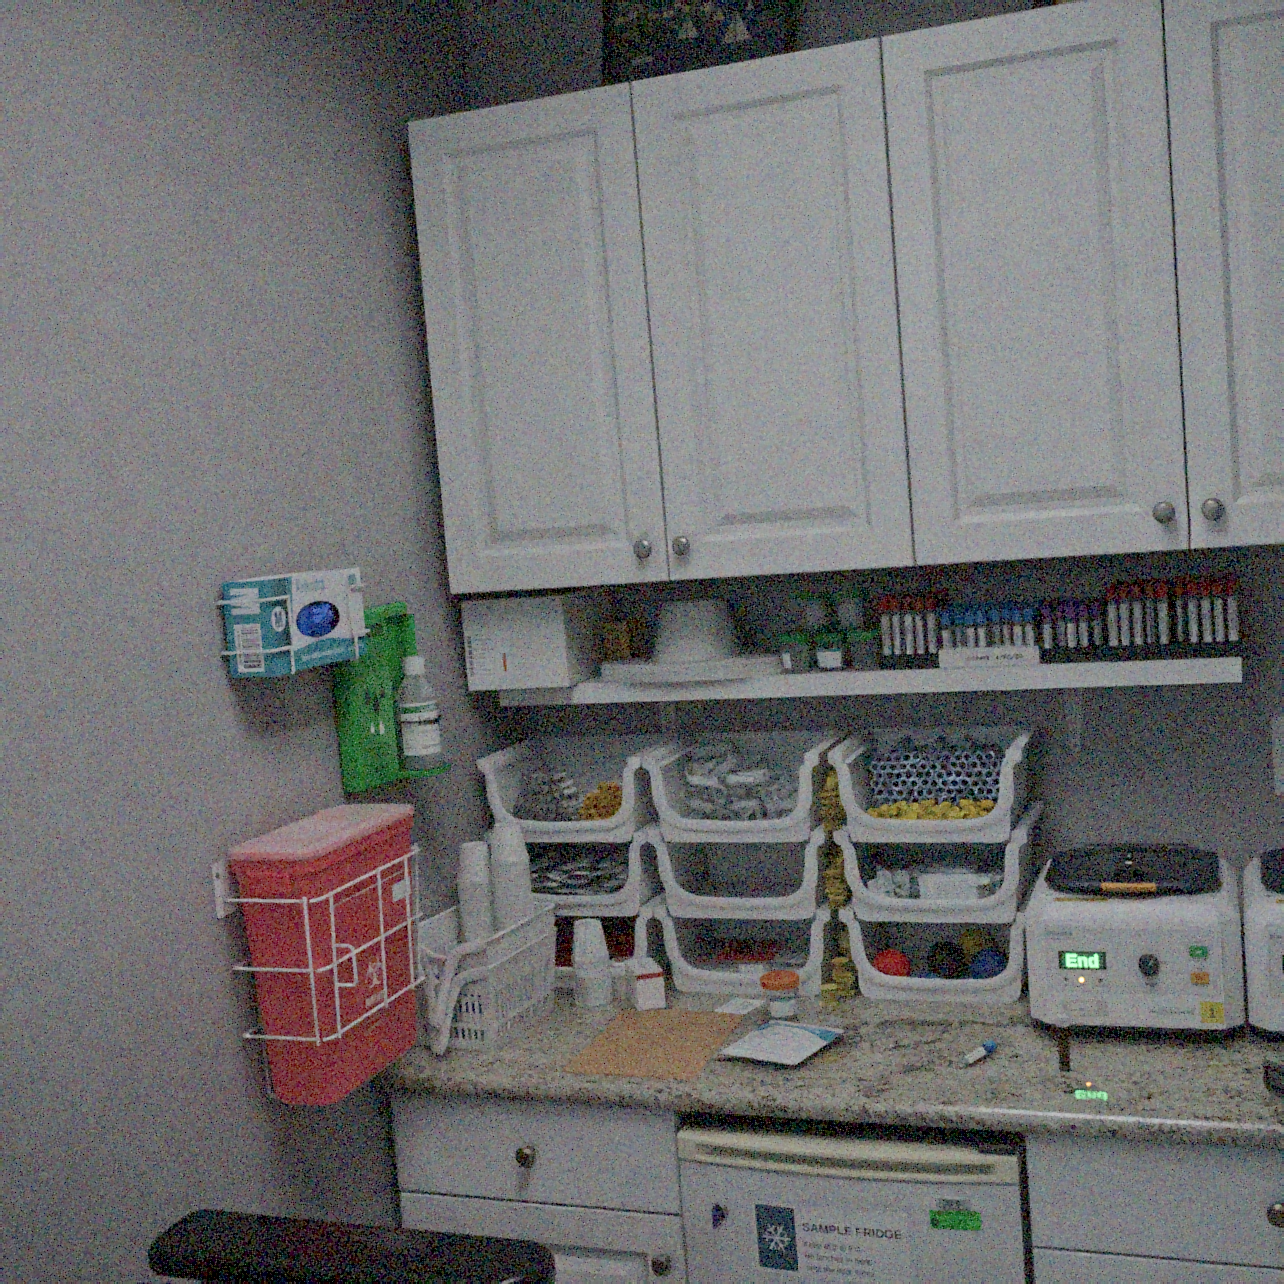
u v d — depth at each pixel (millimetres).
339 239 2399
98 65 1896
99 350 1874
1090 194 2191
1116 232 2191
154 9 2002
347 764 2322
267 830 2151
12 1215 1681
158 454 1969
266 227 2216
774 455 2386
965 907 2439
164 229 2001
